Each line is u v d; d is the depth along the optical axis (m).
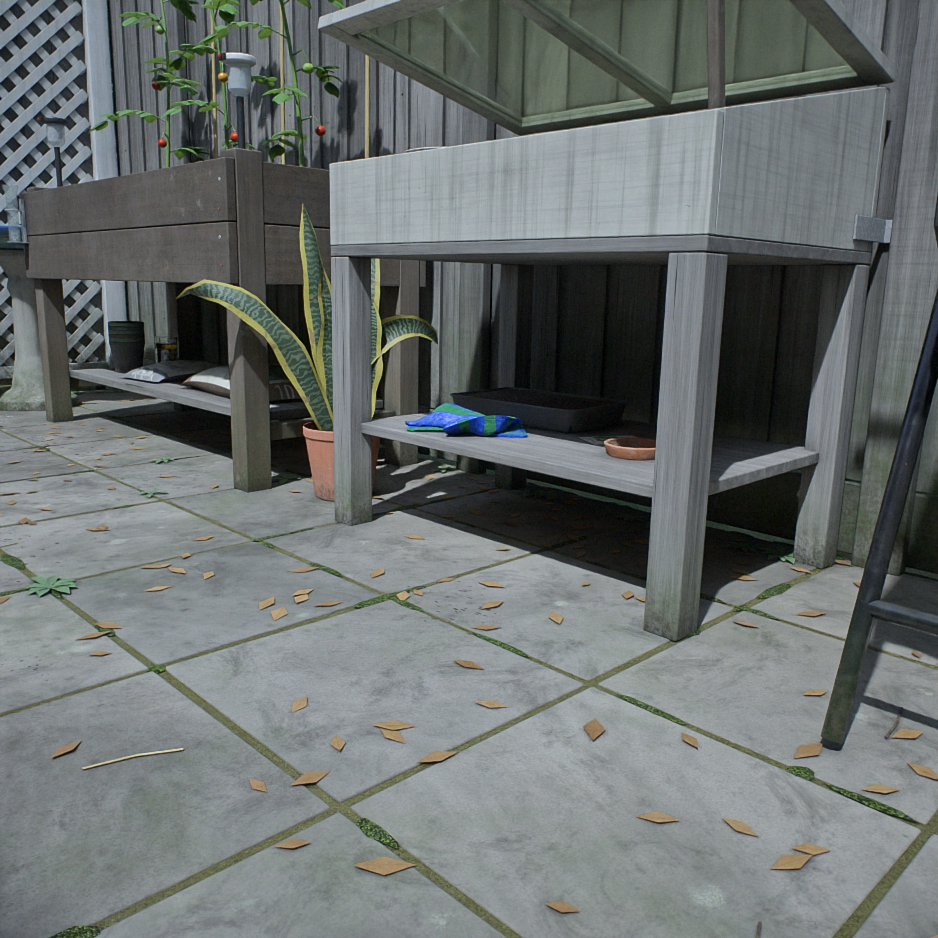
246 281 1.979
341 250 1.702
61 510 1.882
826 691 1.104
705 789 0.884
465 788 0.877
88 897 0.712
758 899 0.726
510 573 1.535
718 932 0.688
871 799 0.870
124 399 3.613
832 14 1.266
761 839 0.805
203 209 1.993
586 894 0.728
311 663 1.156
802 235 1.318
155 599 1.374
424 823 0.819
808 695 1.096
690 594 1.260
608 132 1.218
